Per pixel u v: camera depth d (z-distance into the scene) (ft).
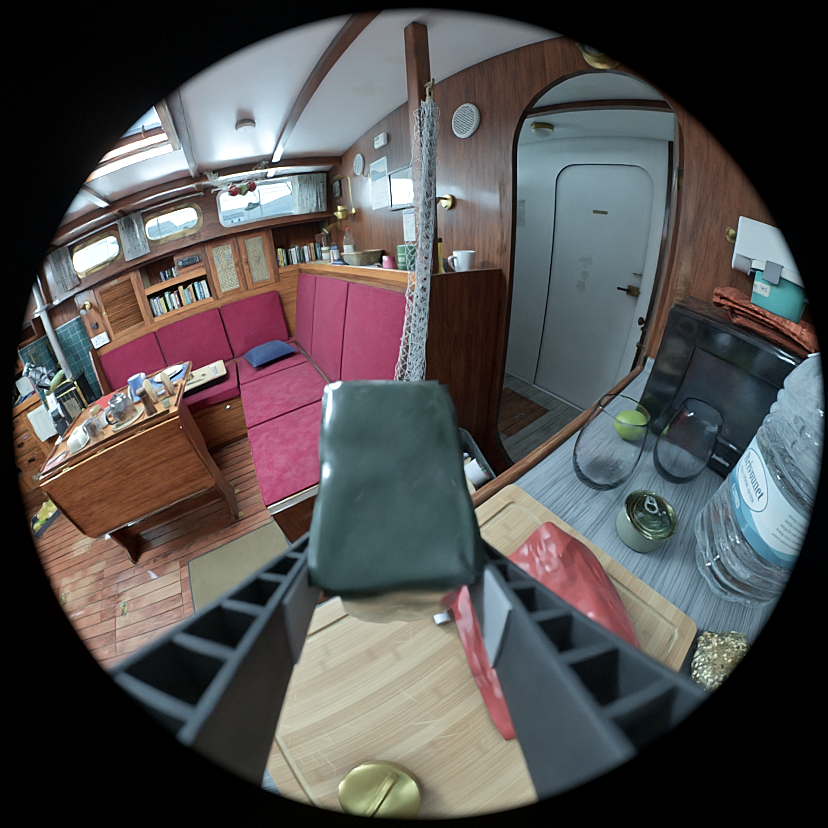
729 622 0.512
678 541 0.870
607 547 0.933
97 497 2.481
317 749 0.403
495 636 0.168
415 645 0.675
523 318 7.127
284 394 5.005
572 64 1.166
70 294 3.272
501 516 1.044
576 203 4.580
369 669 0.614
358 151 4.419
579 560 0.645
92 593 2.530
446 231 3.647
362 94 2.526
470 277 2.991
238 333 6.701
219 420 5.700
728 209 0.997
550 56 1.233
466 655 0.637
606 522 1.028
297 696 0.527
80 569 2.800
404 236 4.480
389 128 3.453
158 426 2.854
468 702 0.525
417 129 1.828
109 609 2.437
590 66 1.073
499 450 4.577
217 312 6.177
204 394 5.351
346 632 0.707
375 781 0.315
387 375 3.484
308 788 0.302
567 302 5.911
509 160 2.343
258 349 6.220
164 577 3.234
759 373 0.766
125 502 2.820
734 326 0.890
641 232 3.797
